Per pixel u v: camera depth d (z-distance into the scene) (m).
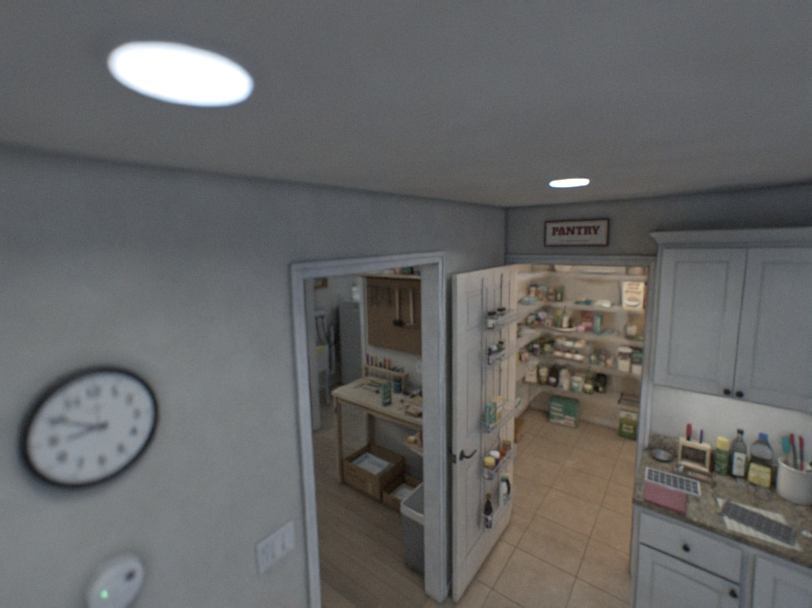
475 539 2.789
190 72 0.484
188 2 0.356
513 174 1.405
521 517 3.394
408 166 1.201
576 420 4.949
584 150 1.024
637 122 0.776
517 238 3.024
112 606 1.046
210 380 1.253
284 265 1.450
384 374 4.094
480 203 2.639
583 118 0.739
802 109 0.738
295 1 0.357
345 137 0.838
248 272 1.335
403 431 4.023
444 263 2.336
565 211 2.779
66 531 0.990
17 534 0.920
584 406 5.089
